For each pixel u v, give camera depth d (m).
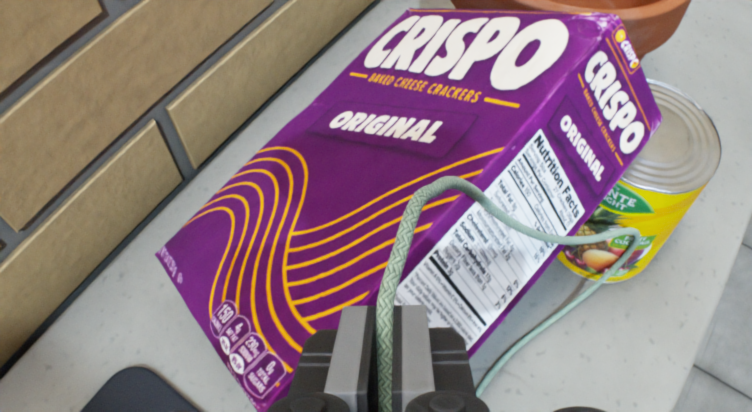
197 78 0.374
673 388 0.319
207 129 0.403
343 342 0.107
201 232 0.298
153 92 0.343
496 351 0.338
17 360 0.351
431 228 0.211
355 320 0.116
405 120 0.274
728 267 0.359
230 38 0.381
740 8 0.494
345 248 0.226
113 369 0.339
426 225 0.212
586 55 0.228
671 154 0.285
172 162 0.390
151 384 0.329
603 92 0.241
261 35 0.401
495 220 0.224
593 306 0.349
